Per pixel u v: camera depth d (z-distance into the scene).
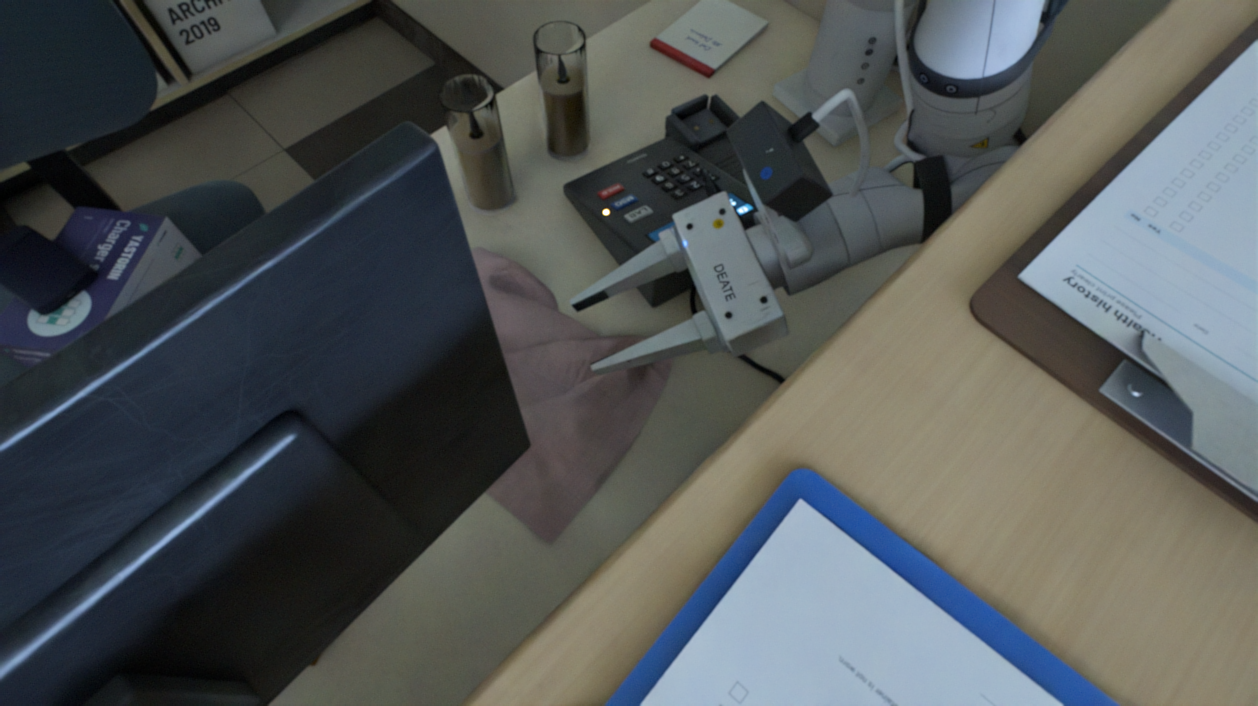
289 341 0.251
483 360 0.378
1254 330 0.301
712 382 0.669
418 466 0.395
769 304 0.525
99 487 0.224
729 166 0.785
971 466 0.274
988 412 0.285
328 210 0.232
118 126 1.001
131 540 0.245
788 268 0.528
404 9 1.946
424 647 0.548
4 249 0.893
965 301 0.313
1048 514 0.264
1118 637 0.243
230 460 0.260
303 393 0.275
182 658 0.302
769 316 0.522
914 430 0.281
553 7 1.404
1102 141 0.365
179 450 0.241
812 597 0.244
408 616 0.560
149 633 0.273
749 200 0.694
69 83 0.923
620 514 0.604
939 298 0.314
